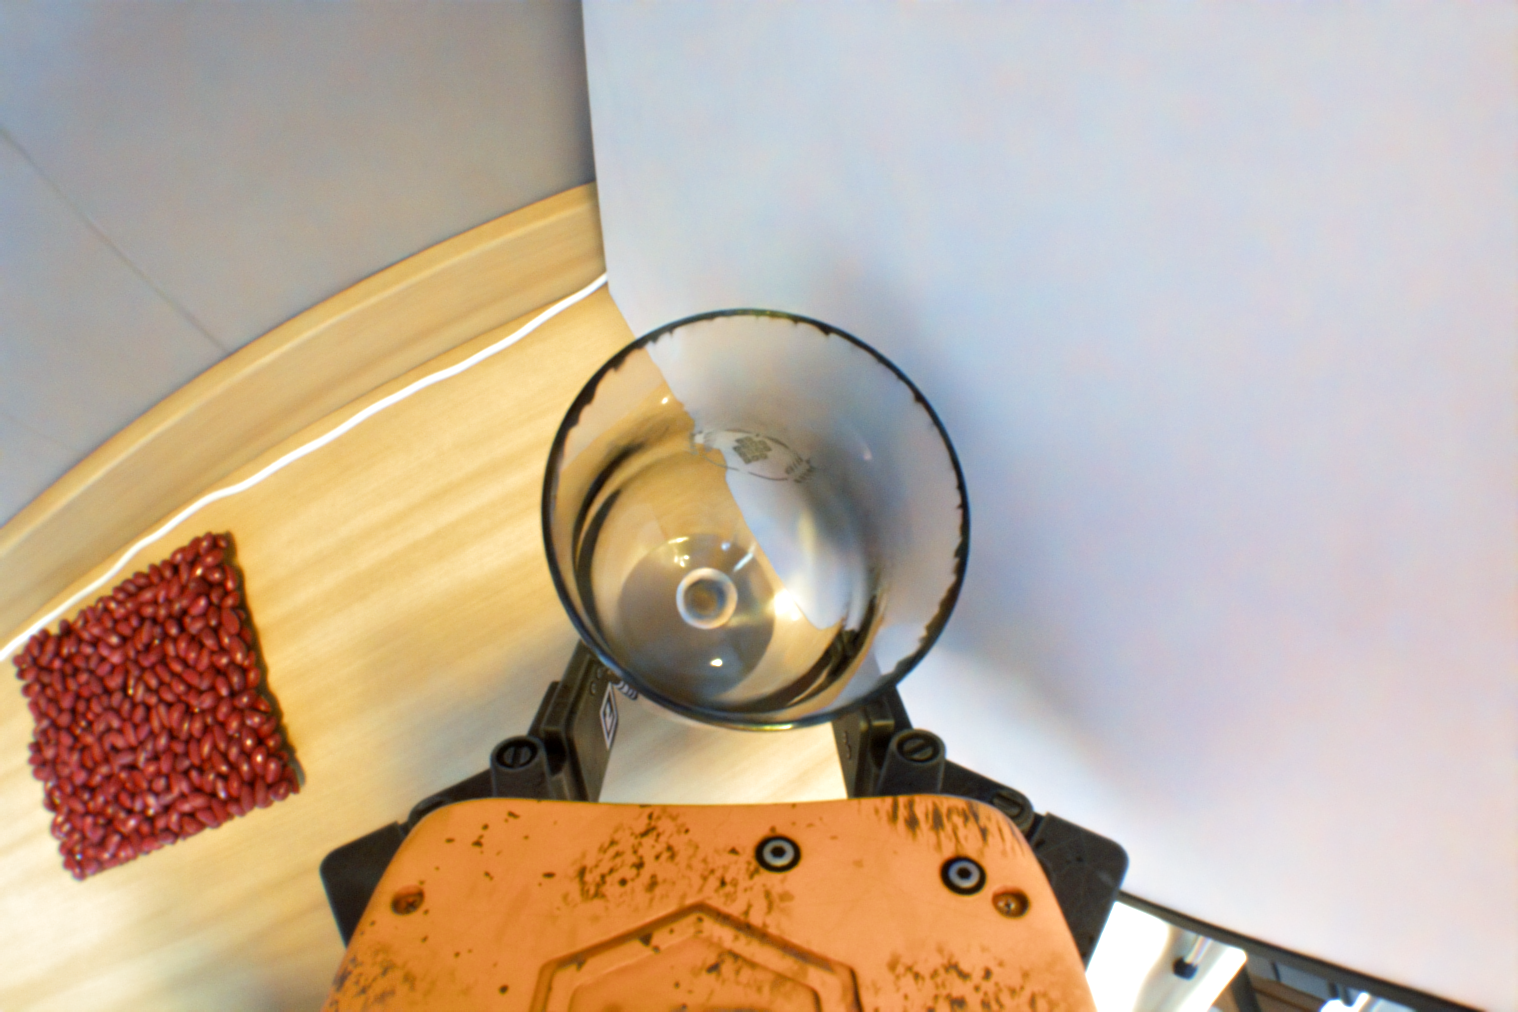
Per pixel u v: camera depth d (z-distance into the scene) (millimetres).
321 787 194
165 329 159
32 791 150
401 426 253
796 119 90
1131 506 67
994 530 98
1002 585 103
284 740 198
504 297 258
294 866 179
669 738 225
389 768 203
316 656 213
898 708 126
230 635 194
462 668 222
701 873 65
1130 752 84
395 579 230
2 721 157
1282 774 53
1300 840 50
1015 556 96
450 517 243
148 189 115
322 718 205
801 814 75
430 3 130
